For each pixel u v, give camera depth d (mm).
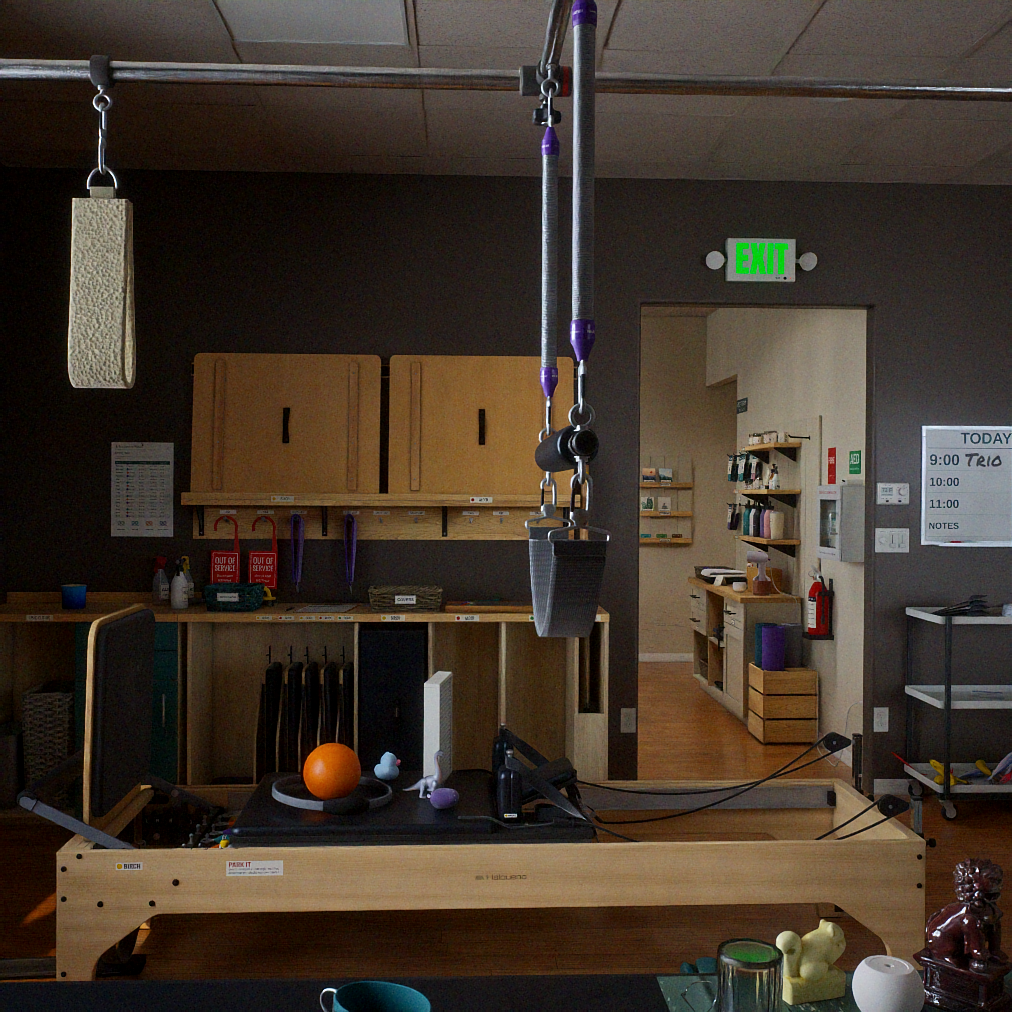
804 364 6613
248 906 2975
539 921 3676
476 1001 1683
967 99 1810
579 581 1266
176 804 3560
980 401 5253
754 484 7122
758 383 7639
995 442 5249
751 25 3482
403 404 5041
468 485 5018
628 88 1779
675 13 3399
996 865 1655
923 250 5232
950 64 3779
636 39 3596
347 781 3205
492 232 5143
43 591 5074
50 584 5075
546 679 5154
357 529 5116
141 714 3395
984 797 4828
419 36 3582
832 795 3678
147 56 3756
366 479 5000
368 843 3067
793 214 5204
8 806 4718
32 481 5066
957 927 1652
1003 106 4199
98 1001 1676
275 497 4925
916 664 5254
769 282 5178
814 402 6421
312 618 4682
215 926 3619
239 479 4975
